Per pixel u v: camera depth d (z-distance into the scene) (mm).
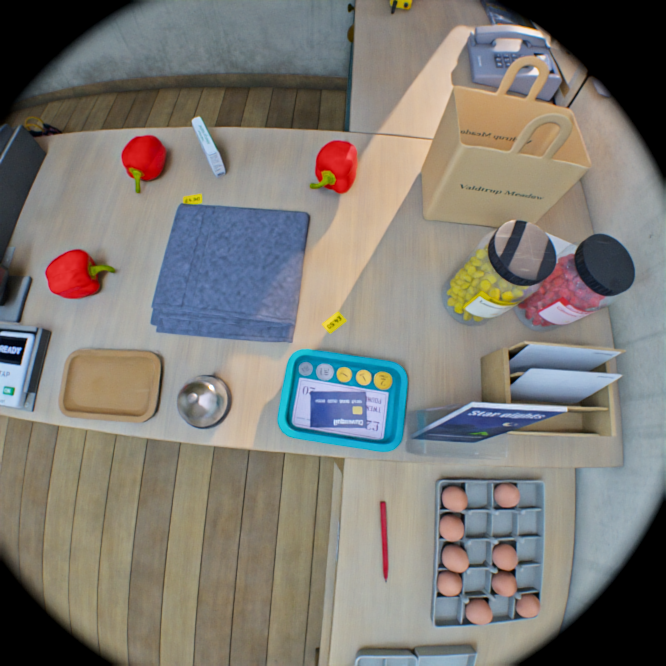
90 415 490
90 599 1193
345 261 572
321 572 1242
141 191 613
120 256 576
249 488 1326
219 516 1297
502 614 520
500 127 511
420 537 566
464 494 538
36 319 546
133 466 1344
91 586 1209
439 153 515
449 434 437
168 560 1248
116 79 1834
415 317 546
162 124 1828
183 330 532
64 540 1256
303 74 1811
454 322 544
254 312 531
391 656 484
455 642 514
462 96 467
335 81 1834
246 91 1892
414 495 585
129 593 1208
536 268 383
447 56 721
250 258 556
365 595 540
